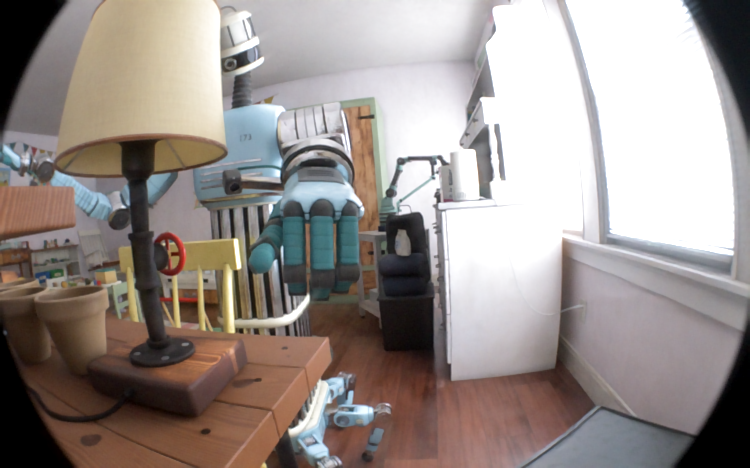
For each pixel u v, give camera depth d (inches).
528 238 60.49
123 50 7.75
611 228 45.79
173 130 9.06
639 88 31.09
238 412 9.99
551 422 43.26
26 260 103.05
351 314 118.20
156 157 14.57
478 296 62.58
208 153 14.44
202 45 10.14
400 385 65.00
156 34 8.38
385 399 59.78
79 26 58.61
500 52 59.35
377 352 83.39
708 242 21.72
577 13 40.94
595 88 43.22
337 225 8.66
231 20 30.26
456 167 62.39
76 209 160.38
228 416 9.66
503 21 58.55
